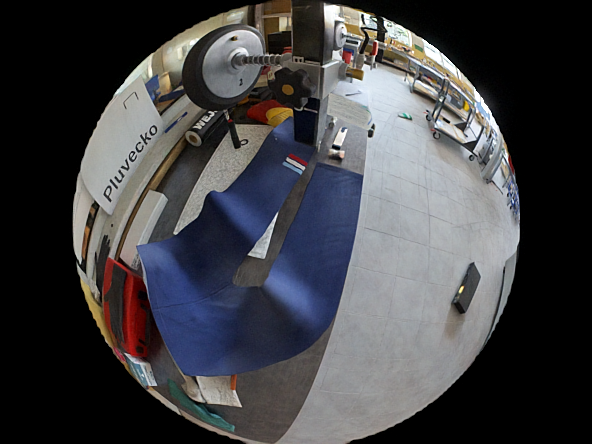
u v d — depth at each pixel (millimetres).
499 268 1155
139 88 359
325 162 600
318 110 230
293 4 67
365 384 917
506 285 795
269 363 357
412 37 1832
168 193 562
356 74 202
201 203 535
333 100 783
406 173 1673
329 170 583
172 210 533
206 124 614
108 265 343
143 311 363
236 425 240
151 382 236
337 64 182
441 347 955
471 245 1329
